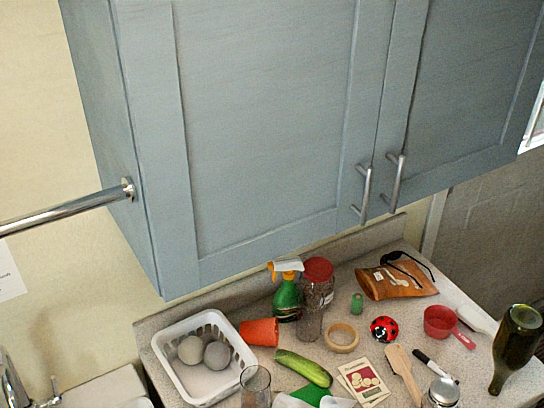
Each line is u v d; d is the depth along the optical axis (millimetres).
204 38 796
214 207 985
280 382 1492
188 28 776
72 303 1371
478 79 1150
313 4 855
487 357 1554
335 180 1105
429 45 1026
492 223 2199
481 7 1039
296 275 1724
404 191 1226
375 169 1134
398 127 1097
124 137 879
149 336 1544
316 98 962
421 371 1520
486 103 1209
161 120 825
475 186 1994
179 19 763
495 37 1104
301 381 1494
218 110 875
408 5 938
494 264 2412
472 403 1451
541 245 2540
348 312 1667
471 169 1308
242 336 1547
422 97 1096
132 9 716
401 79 1027
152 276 1055
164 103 812
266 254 1113
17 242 1202
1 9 944
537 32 1147
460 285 2364
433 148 1205
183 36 779
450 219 2035
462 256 2233
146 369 1545
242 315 1656
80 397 1507
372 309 1676
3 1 939
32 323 1345
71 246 1276
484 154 1300
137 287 1449
